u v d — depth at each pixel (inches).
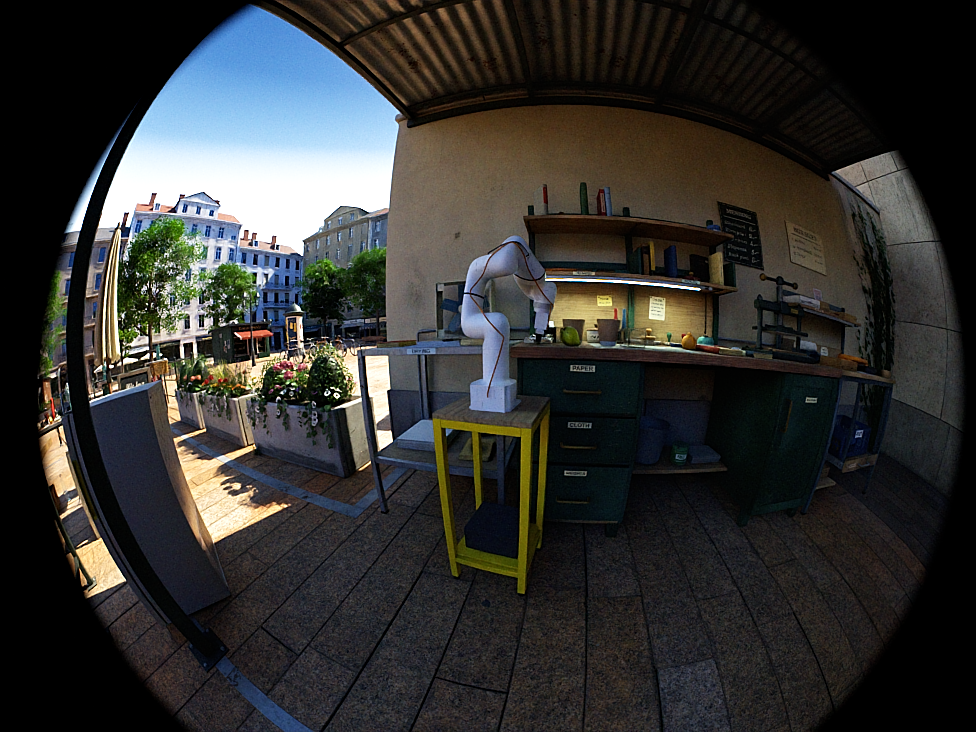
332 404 65.44
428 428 60.73
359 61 26.87
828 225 36.46
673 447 53.69
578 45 27.88
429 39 25.78
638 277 48.71
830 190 30.89
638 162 50.72
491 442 55.56
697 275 49.94
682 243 53.84
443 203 62.86
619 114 47.32
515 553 34.78
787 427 31.47
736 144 40.44
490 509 40.94
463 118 55.41
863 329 39.46
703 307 54.61
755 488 37.24
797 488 34.04
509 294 65.30
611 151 51.40
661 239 53.76
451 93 49.12
